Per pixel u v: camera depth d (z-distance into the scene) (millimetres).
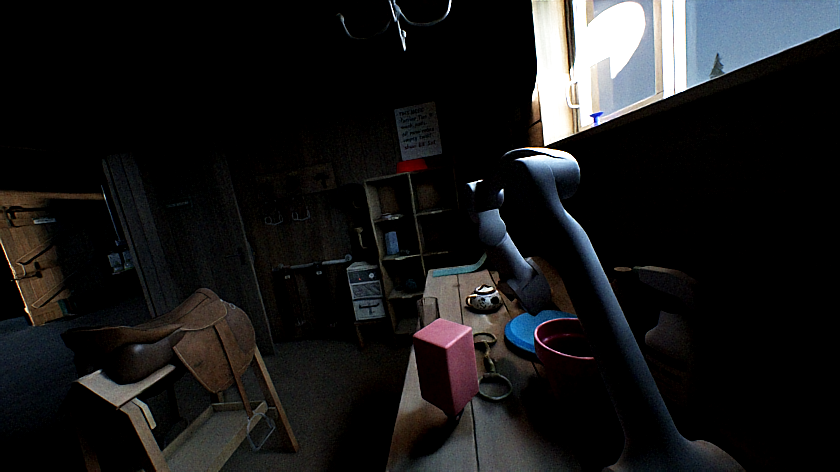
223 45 1836
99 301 6176
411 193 2243
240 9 1545
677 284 428
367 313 2527
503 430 493
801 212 360
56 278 5570
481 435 491
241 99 2597
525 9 1225
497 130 2179
